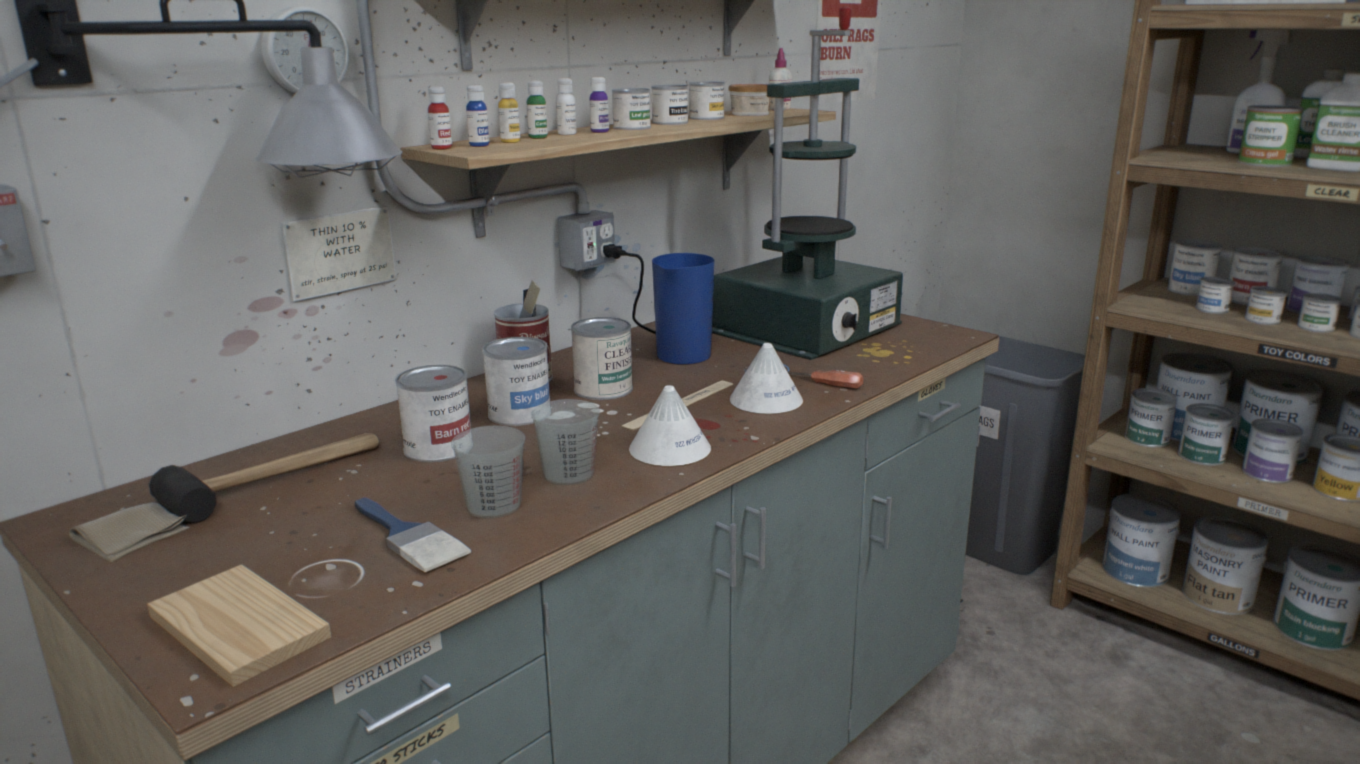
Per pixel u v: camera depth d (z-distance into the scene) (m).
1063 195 2.867
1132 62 2.270
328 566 1.263
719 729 1.731
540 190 1.900
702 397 1.799
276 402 1.643
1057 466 2.858
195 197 1.474
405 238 1.747
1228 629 2.471
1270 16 2.065
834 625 1.948
